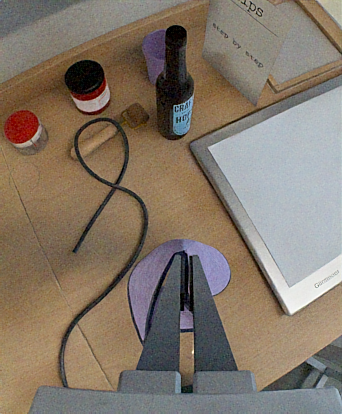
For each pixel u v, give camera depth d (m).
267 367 0.466
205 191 0.532
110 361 0.465
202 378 0.107
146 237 0.512
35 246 0.505
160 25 0.564
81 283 0.492
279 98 0.578
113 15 0.513
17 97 0.541
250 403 0.085
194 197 0.529
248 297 0.492
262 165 0.521
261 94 0.579
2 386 0.449
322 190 0.513
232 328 0.480
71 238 0.509
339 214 0.503
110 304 0.486
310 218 0.501
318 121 0.544
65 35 0.499
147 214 0.515
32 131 0.491
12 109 0.560
